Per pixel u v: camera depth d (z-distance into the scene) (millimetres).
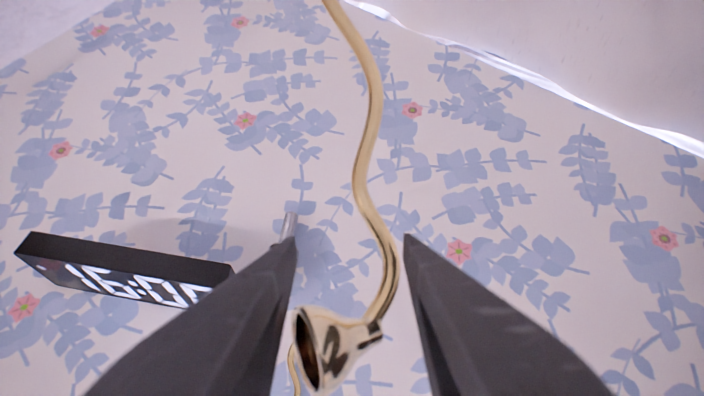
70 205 434
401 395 333
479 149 455
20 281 392
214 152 464
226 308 98
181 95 510
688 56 394
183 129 482
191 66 536
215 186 441
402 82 510
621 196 420
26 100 513
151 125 487
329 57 537
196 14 590
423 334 117
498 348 82
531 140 459
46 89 522
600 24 427
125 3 608
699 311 360
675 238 395
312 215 419
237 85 516
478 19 507
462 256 392
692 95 421
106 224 421
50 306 379
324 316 125
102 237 414
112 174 452
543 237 400
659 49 404
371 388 337
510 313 92
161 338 88
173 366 80
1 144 479
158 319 370
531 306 366
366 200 142
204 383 77
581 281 377
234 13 589
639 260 385
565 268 383
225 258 398
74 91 519
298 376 343
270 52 545
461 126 472
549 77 503
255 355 112
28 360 356
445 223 410
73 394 341
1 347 362
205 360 82
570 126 468
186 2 605
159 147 470
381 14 2016
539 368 77
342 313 368
